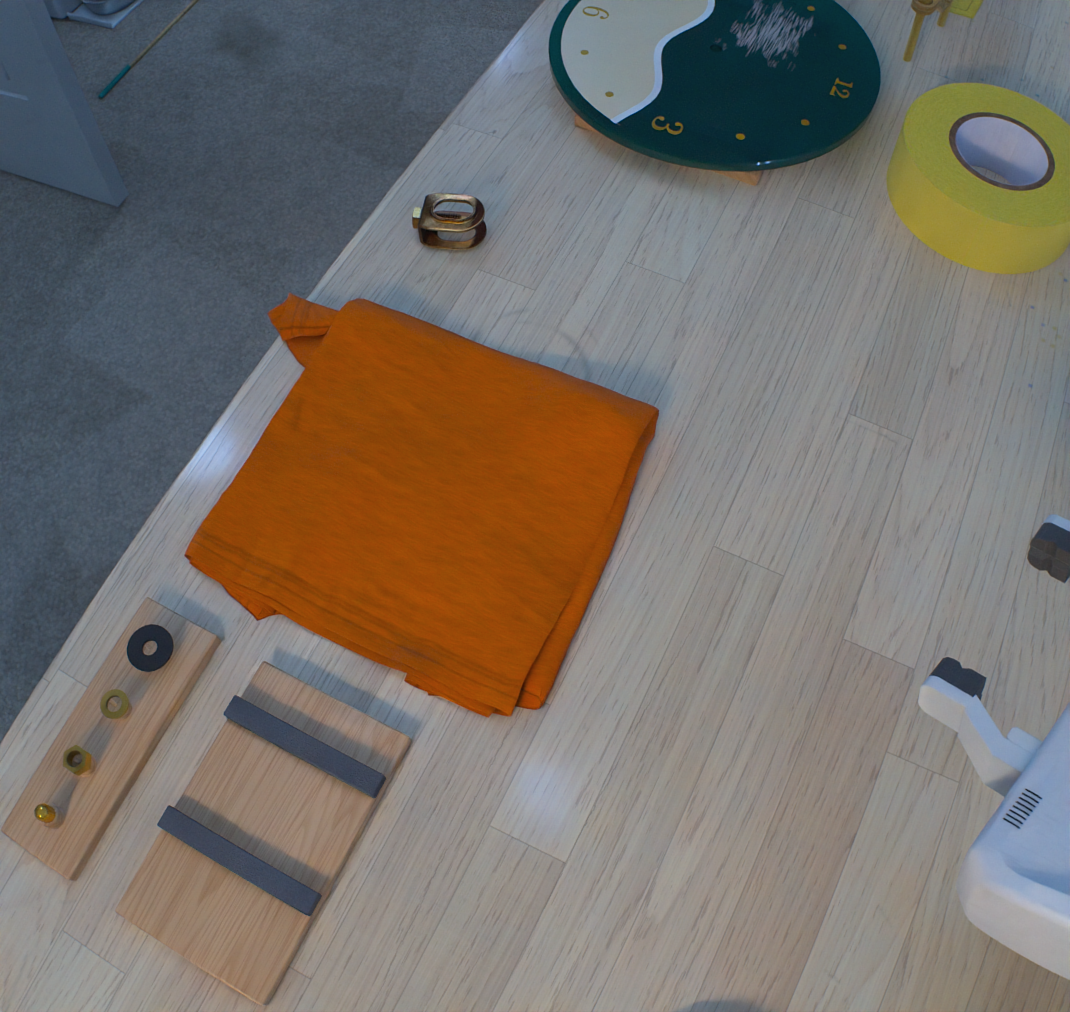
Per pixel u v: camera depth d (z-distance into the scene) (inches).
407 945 18.18
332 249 65.23
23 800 19.04
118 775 19.33
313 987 17.79
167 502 22.70
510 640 20.60
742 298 25.15
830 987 17.63
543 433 22.52
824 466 22.86
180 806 19.05
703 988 17.72
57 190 68.96
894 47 29.96
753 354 24.34
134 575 21.84
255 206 67.30
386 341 23.86
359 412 23.20
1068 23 30.94
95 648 21.03
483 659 20.50
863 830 19.02
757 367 24.16
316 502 22.13
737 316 24.89
